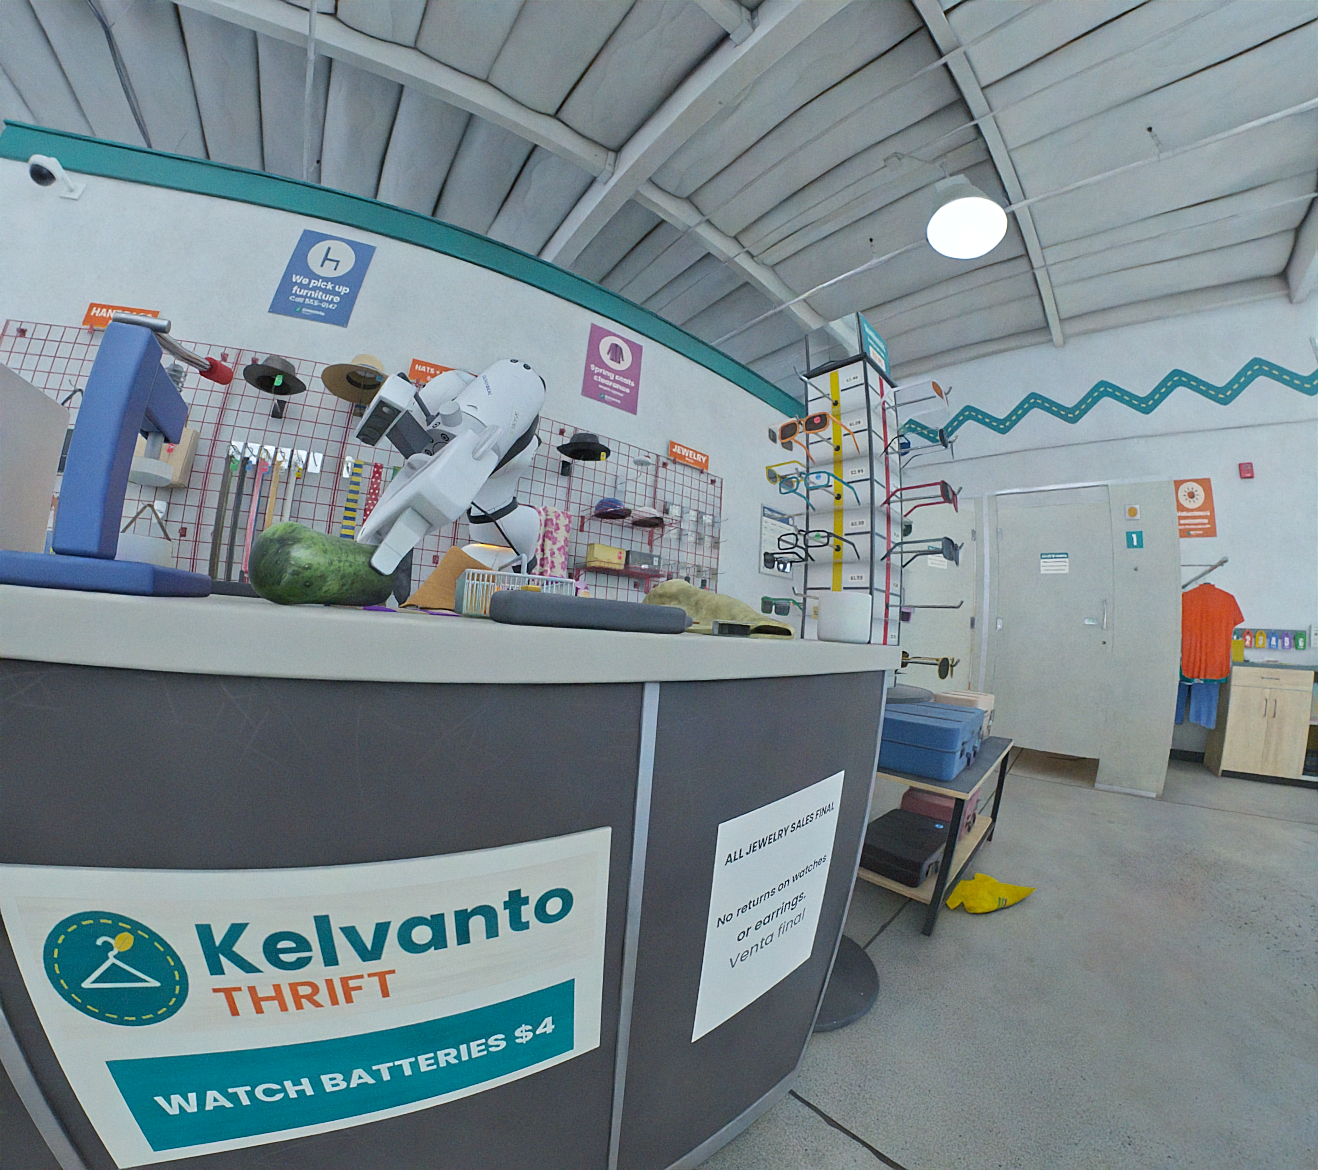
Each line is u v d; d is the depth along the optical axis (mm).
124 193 802
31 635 82
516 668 220
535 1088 233
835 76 1585
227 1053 115
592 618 269
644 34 1463
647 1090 304
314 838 168
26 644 80
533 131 2089
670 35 1453
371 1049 165
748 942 376
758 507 3465
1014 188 1772
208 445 1333
